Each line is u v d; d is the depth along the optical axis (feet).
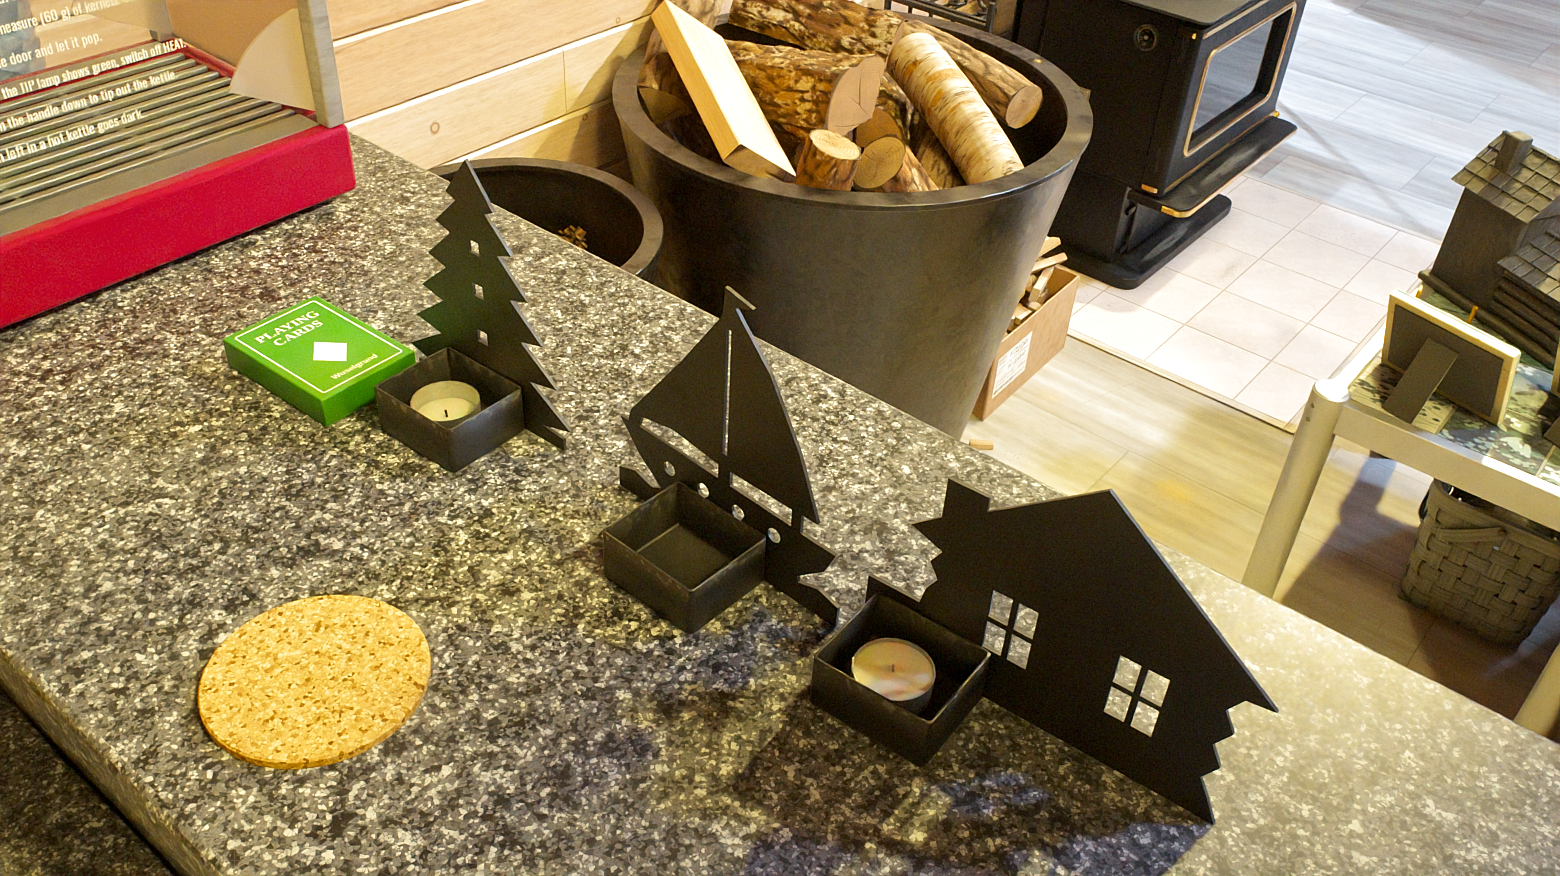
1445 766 1.959
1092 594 1.788
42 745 2.650
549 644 2.059
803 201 6.111
